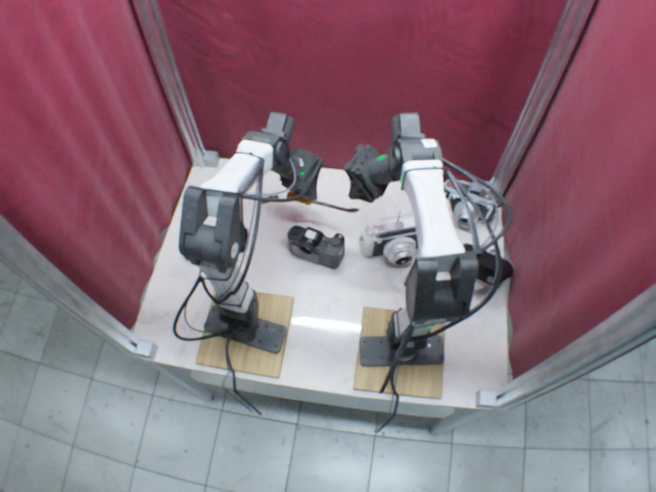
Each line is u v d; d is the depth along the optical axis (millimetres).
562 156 839
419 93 1023
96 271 869
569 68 821
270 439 1566
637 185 554
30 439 1522
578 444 1510
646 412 1548
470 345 1031
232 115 1171
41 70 618
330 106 1095
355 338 1046
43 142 659
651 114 524
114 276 952
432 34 874
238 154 789
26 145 618
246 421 1599
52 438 1534
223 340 1028
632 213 571
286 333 1037
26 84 583
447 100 1020
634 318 476
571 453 1494
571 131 798
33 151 638
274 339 1019
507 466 1489
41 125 642
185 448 1542
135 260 1044
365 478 1490
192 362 1017
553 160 884
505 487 1449
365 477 1492
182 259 1158
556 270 821
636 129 566
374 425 1589
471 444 1540
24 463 1468
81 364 1700
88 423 1574
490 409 954
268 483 1482
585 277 703
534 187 987
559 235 828
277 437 1570
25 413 1577
